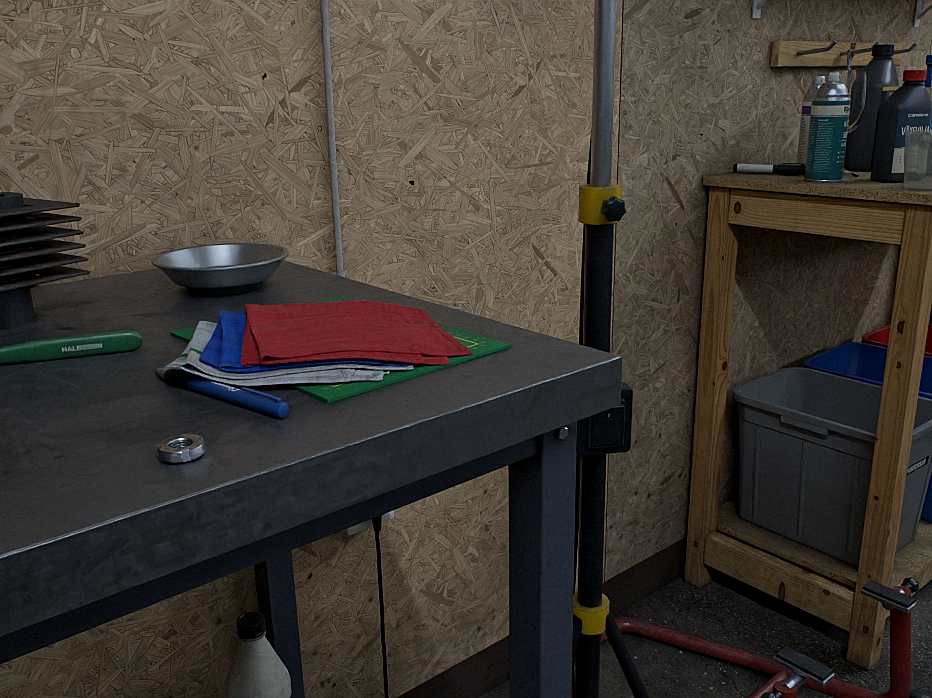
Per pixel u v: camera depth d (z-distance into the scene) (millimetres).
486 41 1270
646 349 1688
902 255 1429
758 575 1792
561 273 1483
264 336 657
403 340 677
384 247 1232
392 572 1379
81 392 610
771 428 1777
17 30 879
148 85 974
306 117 1108
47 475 480
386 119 1187
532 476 684
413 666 1457
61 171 934
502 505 1514
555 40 1357
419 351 654
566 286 1498
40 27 892
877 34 2002
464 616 1513
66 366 667
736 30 1653
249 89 1051
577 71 1403
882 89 1643
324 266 1174
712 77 1636
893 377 1483
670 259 1675
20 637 443
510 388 600
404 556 1388
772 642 1727
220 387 585
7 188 904
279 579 1165
